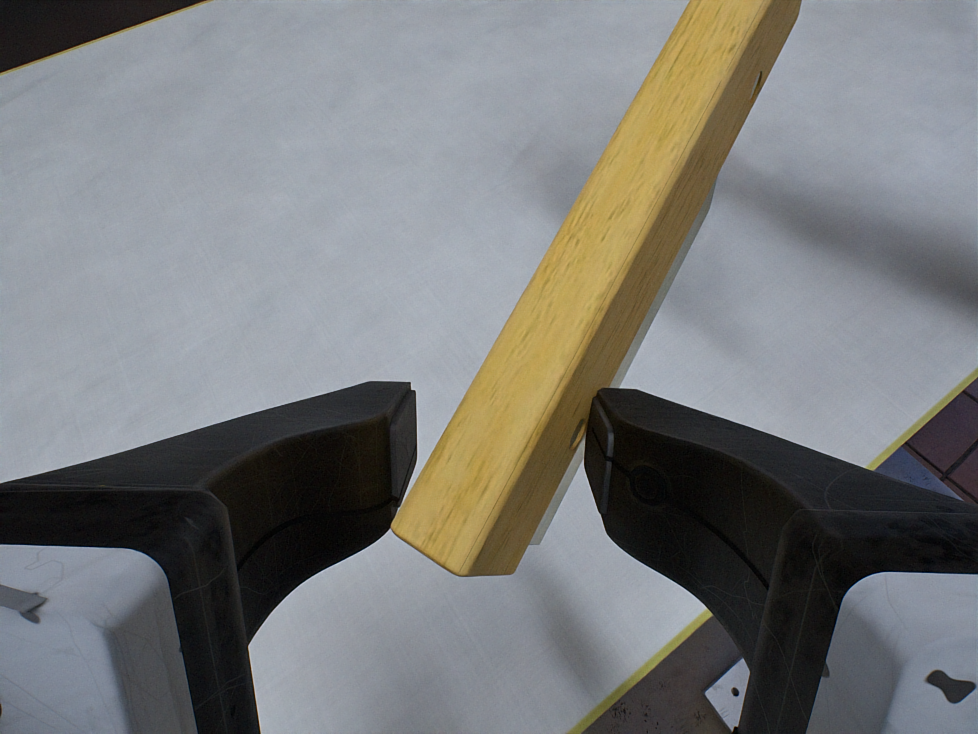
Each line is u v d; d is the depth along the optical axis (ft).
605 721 1.366
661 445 0.231
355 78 1.566
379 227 1.249
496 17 1.702
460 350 1.064
